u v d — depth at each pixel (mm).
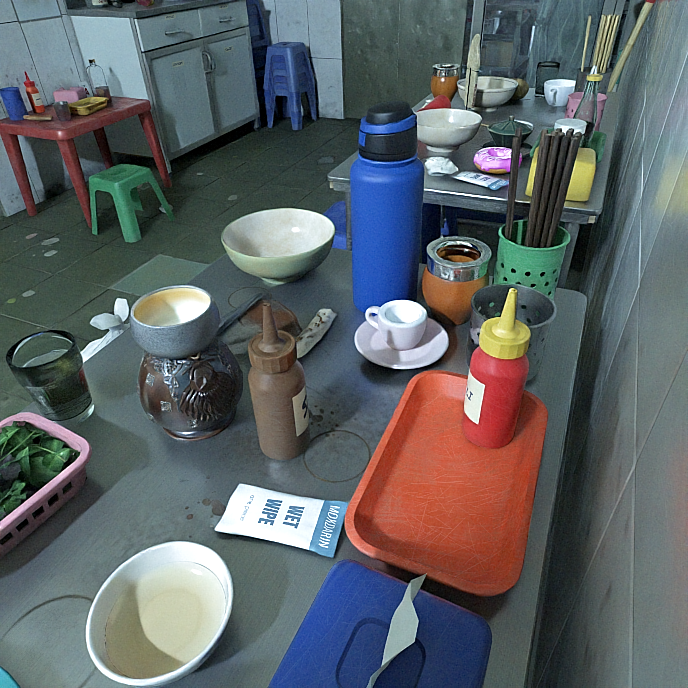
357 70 3823
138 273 2230
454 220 2058
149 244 2445
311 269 807
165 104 2960
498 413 518
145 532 490
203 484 531
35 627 426
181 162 3346
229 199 2837
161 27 2810
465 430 558
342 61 3797
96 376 670
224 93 3394
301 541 468
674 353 325
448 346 696
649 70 1193
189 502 515
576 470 681
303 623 356
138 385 553
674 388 305
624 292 640
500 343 477
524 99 1694
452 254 729
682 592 218
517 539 444
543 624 641
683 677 197
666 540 253
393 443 542
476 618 352
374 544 466
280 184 2997
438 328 700
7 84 2595
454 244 718
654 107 850
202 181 3071
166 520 499
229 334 733
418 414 593
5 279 2224
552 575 667
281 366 483
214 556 423
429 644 339
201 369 531
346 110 4019
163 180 2985
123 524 498
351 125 3896
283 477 535
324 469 541
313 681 325
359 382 645
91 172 3135
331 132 3766
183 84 3051
